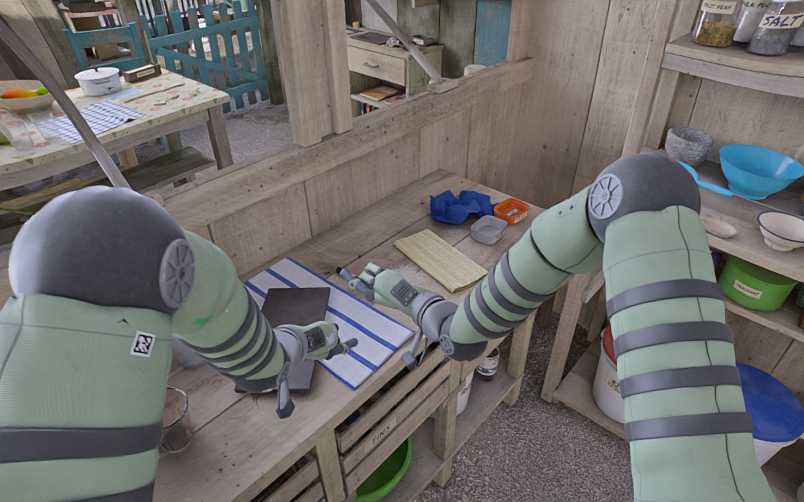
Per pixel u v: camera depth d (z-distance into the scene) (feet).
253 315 1.624
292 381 3.016
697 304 1.294
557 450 5.754
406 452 4.917
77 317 0.852
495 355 5.702
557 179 6.456
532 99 6.165
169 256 0.965
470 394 5.725
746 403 4.838
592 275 6.782
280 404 2.355
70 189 9.142
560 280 1.919
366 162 4.550
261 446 2.739
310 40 3.551
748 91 4.554
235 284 1.411
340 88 3.847
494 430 5.966
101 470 0.845
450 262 4.047
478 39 9.371
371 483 4.841
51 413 0.817
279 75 14.294
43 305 0.844
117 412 0.873
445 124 5.253
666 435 1.210
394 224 4.536
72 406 0.829
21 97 7.286
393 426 3.749
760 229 4.028
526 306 2.080
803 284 4.875
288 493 2.991
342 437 3.221
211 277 1.246
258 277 3.891
